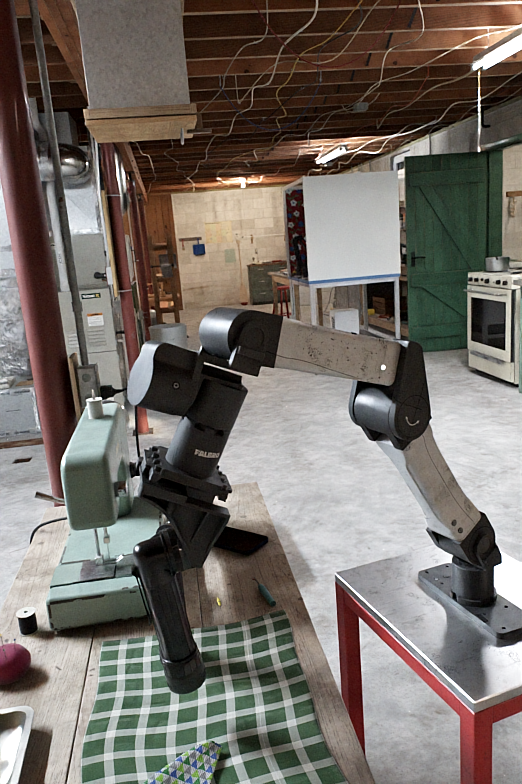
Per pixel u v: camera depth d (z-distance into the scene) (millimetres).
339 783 690
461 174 6616
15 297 5267
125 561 1089
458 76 4990
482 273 5546
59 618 996
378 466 3746
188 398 659
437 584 1038
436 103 6199
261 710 807
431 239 6750
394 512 3120
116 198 4405
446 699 850
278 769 715
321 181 5939
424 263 6799
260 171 10783
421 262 6793
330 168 11333
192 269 13707
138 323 8319
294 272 6840
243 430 4673
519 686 814
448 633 928
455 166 6609
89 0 2031
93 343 5299
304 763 720
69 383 1597
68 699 856
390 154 9321
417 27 3712
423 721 1785
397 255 6191
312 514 3170
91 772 731
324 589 2490
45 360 1547
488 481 3403
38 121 4748
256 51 3991
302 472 3746
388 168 9465
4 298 5252
